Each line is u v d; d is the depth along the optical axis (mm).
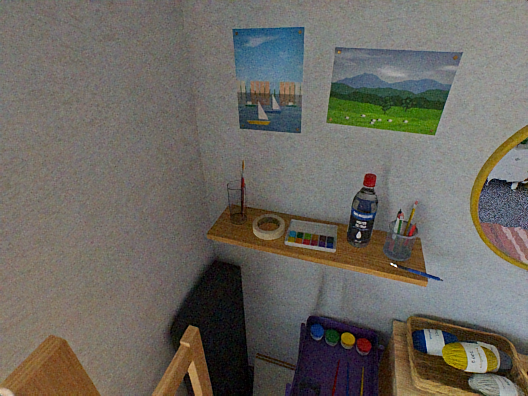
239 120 983
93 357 742
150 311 950
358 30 745
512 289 969
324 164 965
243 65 886
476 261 960
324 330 1335
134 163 777
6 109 476
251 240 992
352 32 752
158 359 1042
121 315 819
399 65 753
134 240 824
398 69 758
